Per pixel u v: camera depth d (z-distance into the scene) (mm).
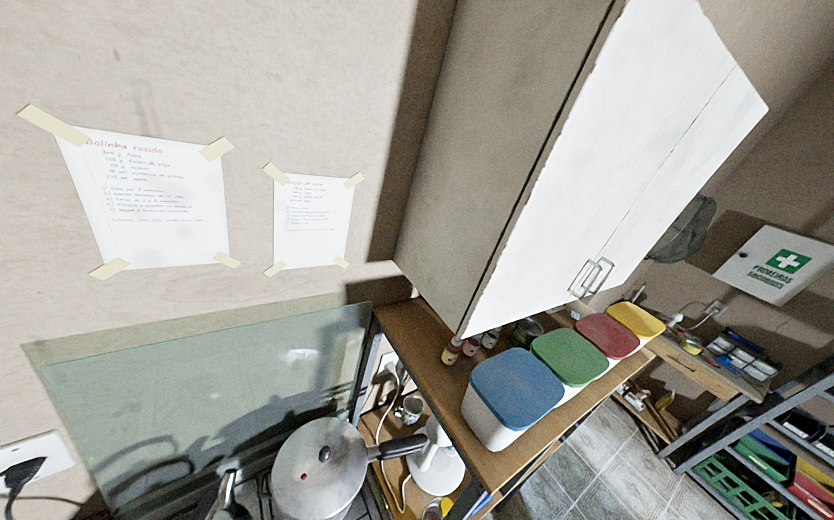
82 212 410
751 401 2206
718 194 2212
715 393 2030
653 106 475
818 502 1806
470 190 524
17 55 325
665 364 2560
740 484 2030
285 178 516
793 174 1964
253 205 515
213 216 490
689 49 438
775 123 1994
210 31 377
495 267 499
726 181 2177
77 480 650
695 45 440
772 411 1856
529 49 411
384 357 1022
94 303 477
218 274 551
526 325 836
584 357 722
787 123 1968
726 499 2095
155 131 401
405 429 1177
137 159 406
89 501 698
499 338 877
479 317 575
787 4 1150
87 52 342
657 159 603
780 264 1932
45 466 584
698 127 619
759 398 1876
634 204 680
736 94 622
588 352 744
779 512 1925
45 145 364
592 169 485
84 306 473
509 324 950
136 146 398
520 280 581
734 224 2166
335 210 604
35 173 372
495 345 846
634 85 415
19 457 550
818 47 1574
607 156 487
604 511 1886
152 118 393
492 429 550
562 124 385
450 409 633
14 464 553
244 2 379
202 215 481
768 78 1478
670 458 2364
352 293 770
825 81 1868
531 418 531
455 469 1083
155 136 403
